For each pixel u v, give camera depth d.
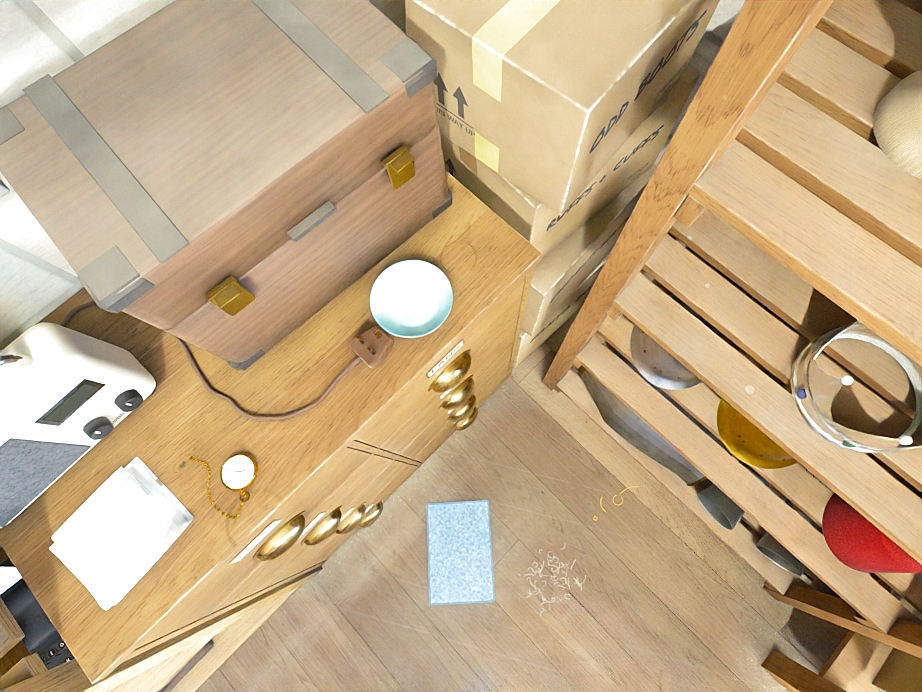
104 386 0.579
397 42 0.500
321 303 0.686
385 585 1.426
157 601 0.603
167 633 0.692
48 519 0.635
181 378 0.681
